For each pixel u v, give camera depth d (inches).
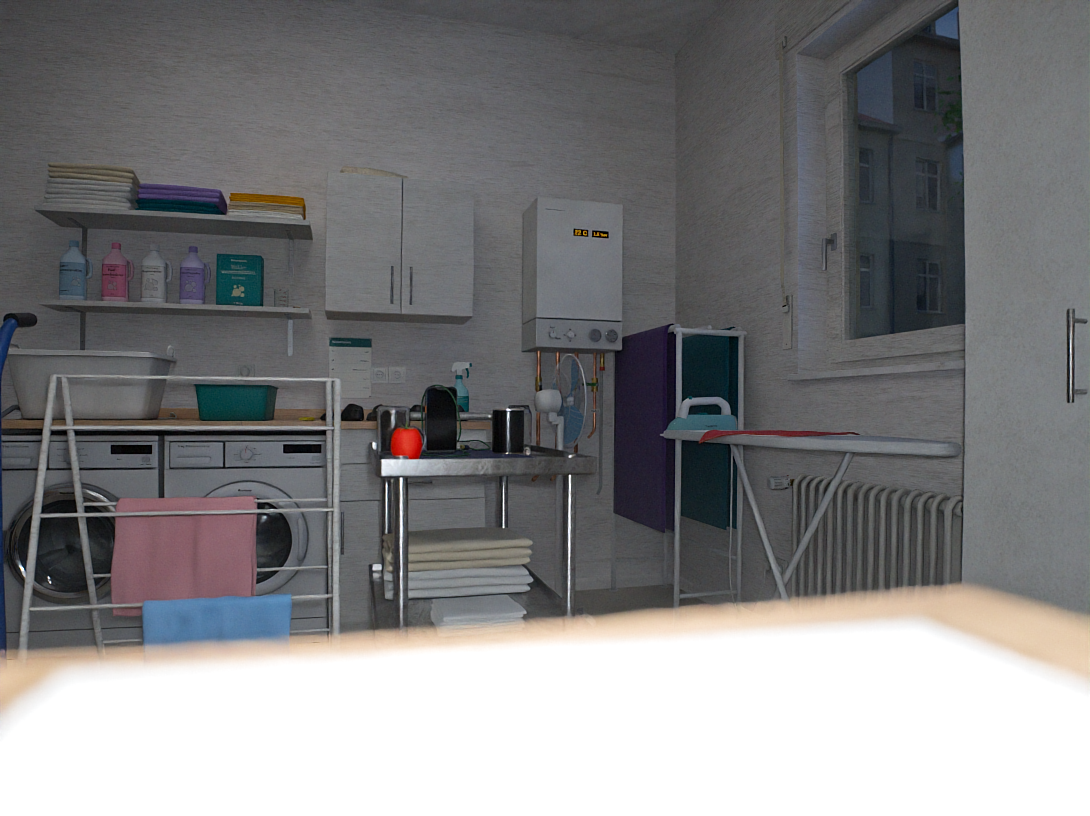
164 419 112.86
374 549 108.37
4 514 94.32
